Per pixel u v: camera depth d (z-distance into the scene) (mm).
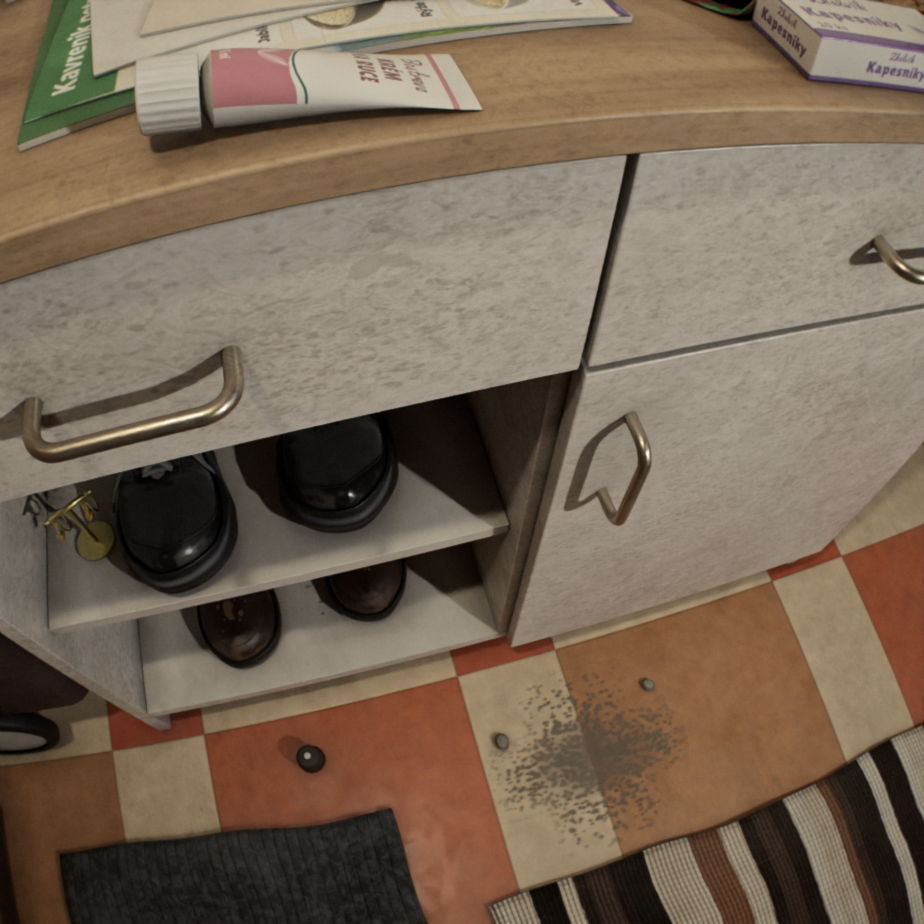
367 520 601
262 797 807
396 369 349
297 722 856
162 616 832
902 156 298
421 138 234
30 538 581
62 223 218
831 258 358
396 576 824
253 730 849
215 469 630
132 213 225
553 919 727
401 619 834
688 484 565
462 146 240
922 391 547
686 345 396
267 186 233
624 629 916
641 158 273
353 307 306
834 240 345
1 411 293
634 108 244
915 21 271
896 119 266
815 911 710
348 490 582
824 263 361
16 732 735
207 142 234
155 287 265
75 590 591
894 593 930
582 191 282
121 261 249
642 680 877
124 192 221
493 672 890
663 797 804
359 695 874
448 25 267
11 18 322
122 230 229
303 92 224
